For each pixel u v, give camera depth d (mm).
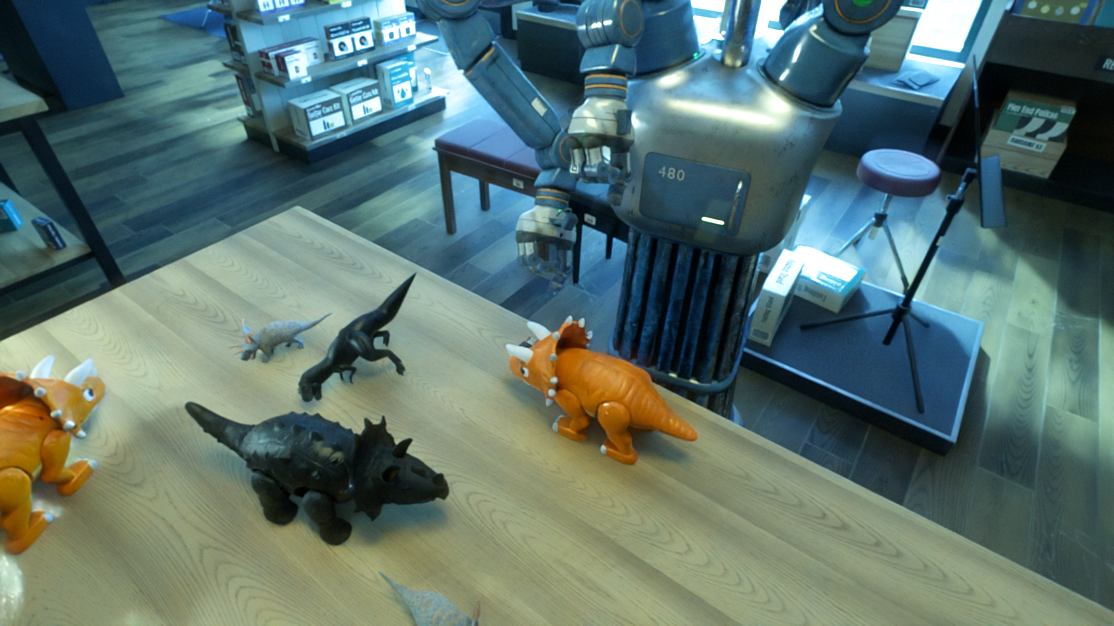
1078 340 2376
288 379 998
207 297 1164
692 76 999
